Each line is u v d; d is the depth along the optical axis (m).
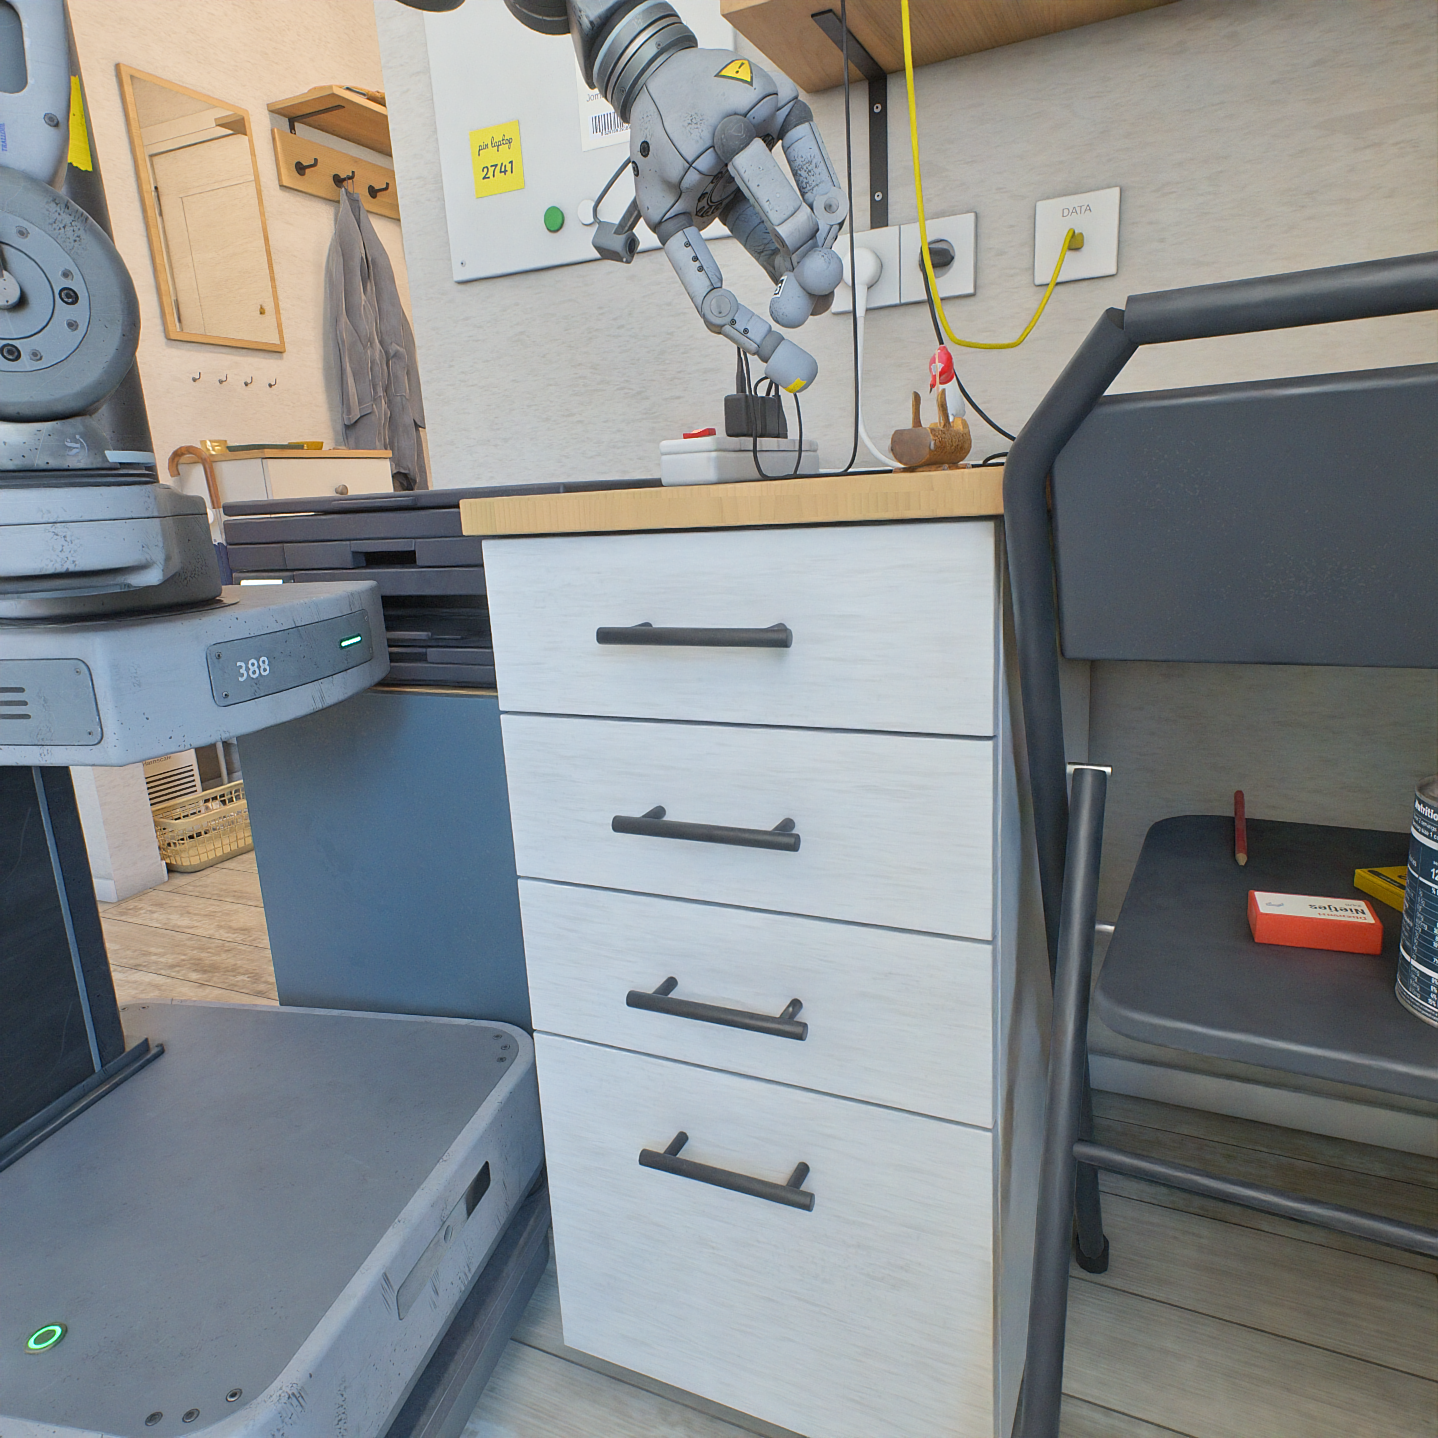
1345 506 0.468
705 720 0.679
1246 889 0.682
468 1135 0.806
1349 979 0.561
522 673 0.735
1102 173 1.028
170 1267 0.689
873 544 0.602
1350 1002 0.539
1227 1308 0.917
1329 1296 0.926
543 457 1.381
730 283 1.215
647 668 0.689
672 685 0.684
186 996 1.616
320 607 0.733
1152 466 0.492
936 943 0.643
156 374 2.542
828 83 1.105
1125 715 1.133
